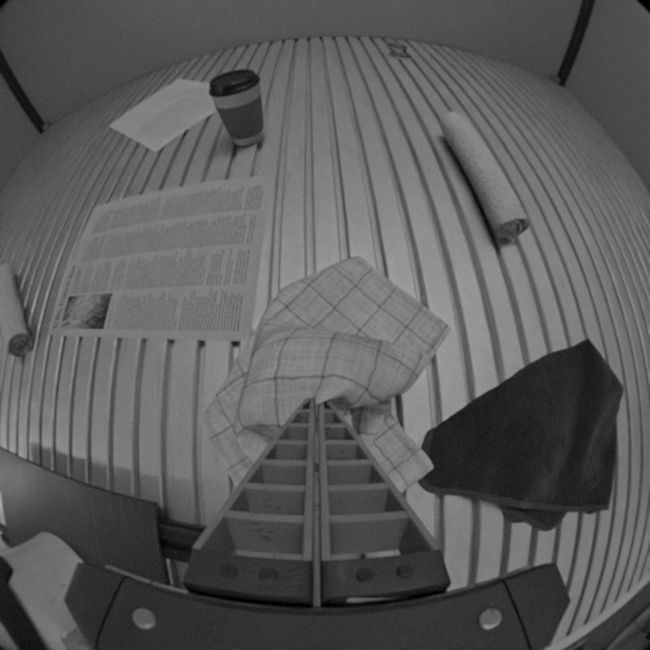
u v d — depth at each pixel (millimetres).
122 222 326
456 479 213
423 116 373
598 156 368
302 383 176
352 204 309
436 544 66
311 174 344
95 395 251
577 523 187
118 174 368
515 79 474
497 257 296
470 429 223
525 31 384
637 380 225
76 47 343
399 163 331
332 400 169
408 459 212
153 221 320
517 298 266
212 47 536
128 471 226
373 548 84
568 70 435
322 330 202
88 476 224
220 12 425
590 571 152
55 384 257
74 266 310
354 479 110
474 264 293
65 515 174
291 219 306
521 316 259
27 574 88
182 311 276
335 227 300
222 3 397
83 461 227
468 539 195
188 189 334
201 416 238
